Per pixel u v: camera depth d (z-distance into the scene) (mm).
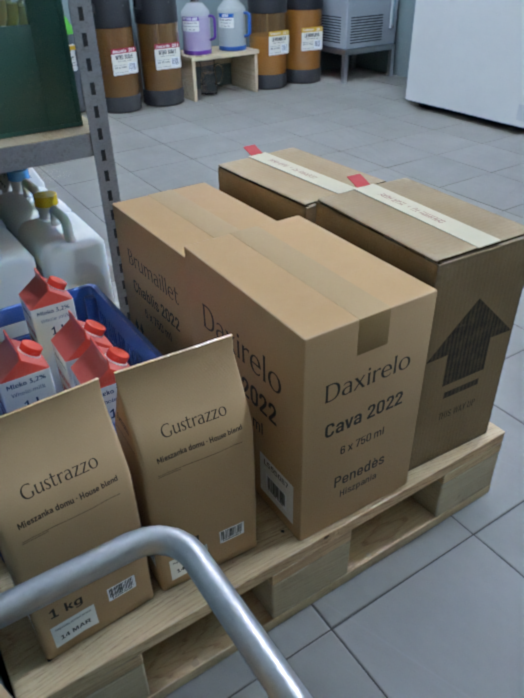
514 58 2875
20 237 1322
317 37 3959
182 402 677
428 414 902
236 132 3134
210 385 691
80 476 625
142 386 658
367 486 873
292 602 891
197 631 871
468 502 1075
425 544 1014
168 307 1009
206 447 693
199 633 869
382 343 735
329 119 3317
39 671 704
